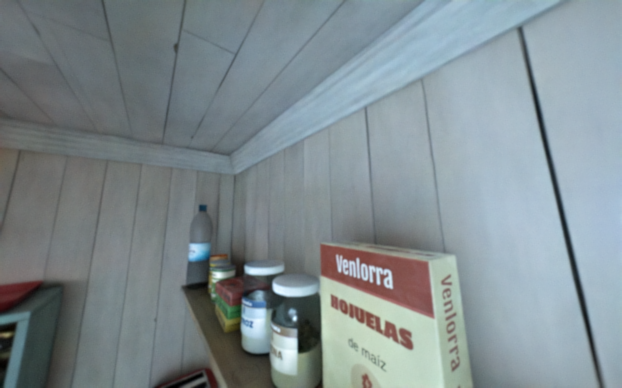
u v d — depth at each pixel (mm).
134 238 826
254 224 841
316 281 383
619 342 182
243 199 969
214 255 930
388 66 368
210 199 1016
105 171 804
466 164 284
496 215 254
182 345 866
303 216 577
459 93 299
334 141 503
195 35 360
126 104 575
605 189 195
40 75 457
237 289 540
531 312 224
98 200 780
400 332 209
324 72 452
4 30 347
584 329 197
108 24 339
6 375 502
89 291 732
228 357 413
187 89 509
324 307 311
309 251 539
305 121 571
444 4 287
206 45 380
